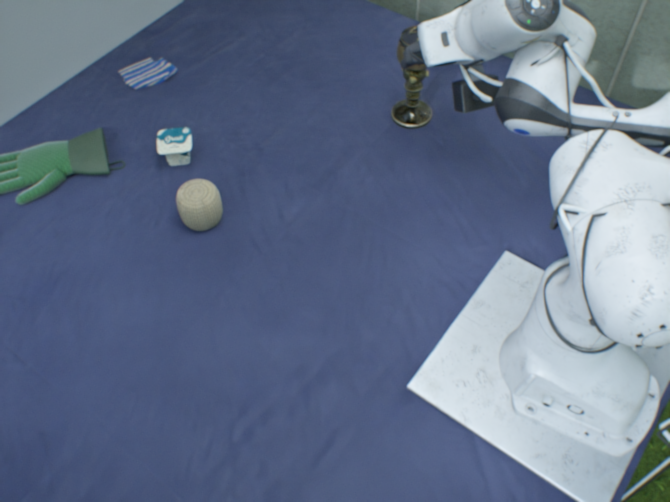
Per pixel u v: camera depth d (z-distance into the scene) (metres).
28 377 0.987
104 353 1.007
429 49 0.941
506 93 0.883
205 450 0.911
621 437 0.882
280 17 1.507
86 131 1.303
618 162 0.673
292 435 0.919
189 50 1.446
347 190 1.186
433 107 1.309
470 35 0.906
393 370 0.972
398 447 0.904
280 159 1.239
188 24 1.504
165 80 1.388
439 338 1.001
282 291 1.062
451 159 1.223
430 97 1.327
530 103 0.860
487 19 0.848
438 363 0.965
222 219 1.156
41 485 0.891
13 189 1.201
